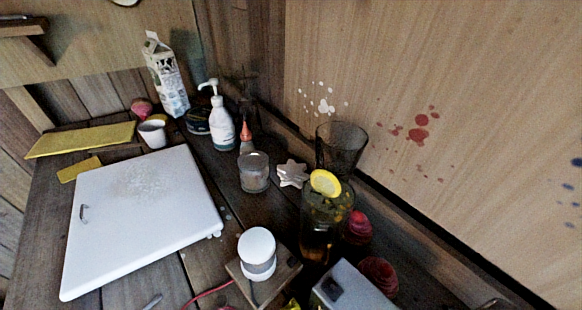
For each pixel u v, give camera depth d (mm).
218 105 561
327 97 439
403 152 347
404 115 323
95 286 345
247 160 499
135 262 367
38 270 377
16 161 767
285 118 714
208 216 438
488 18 217
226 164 594
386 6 289
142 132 595
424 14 258
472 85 246
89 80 756
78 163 583
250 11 652
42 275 371
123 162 557
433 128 297
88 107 795
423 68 280
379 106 351
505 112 232
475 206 290
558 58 191
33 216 459
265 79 726
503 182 256
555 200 226
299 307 311
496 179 260
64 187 521
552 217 232
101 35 668
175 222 426
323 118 472
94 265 361
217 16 793
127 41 711
